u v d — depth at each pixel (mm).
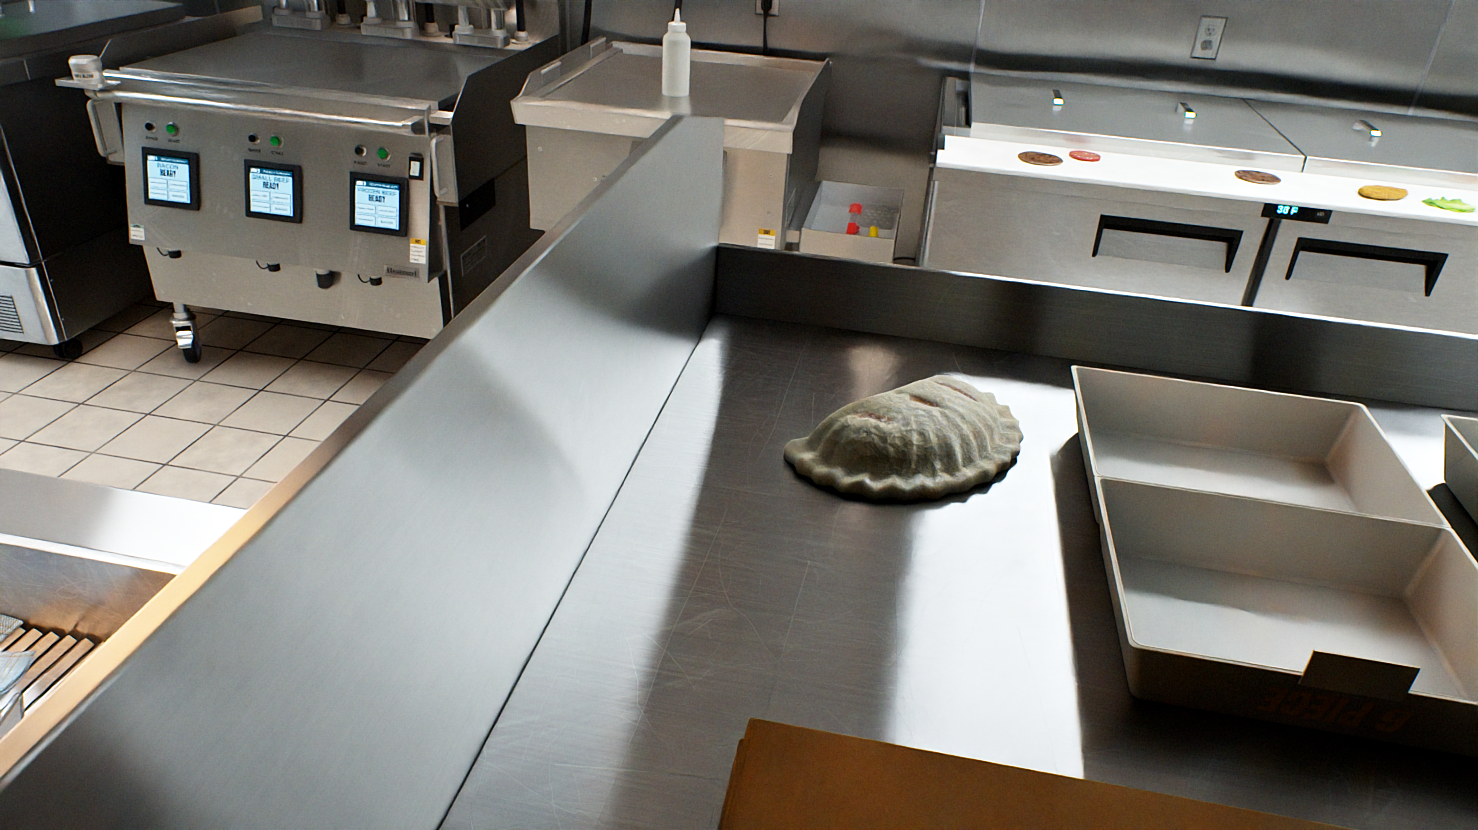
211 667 158
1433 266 2247
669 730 293
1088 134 2280
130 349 3111
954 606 348
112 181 2750
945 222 2391
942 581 360
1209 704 309
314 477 180
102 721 136
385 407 202
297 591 179
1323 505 416
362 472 196
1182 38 2879
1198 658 293
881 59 3057
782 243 2544
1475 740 296
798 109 2388
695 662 318
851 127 3171
